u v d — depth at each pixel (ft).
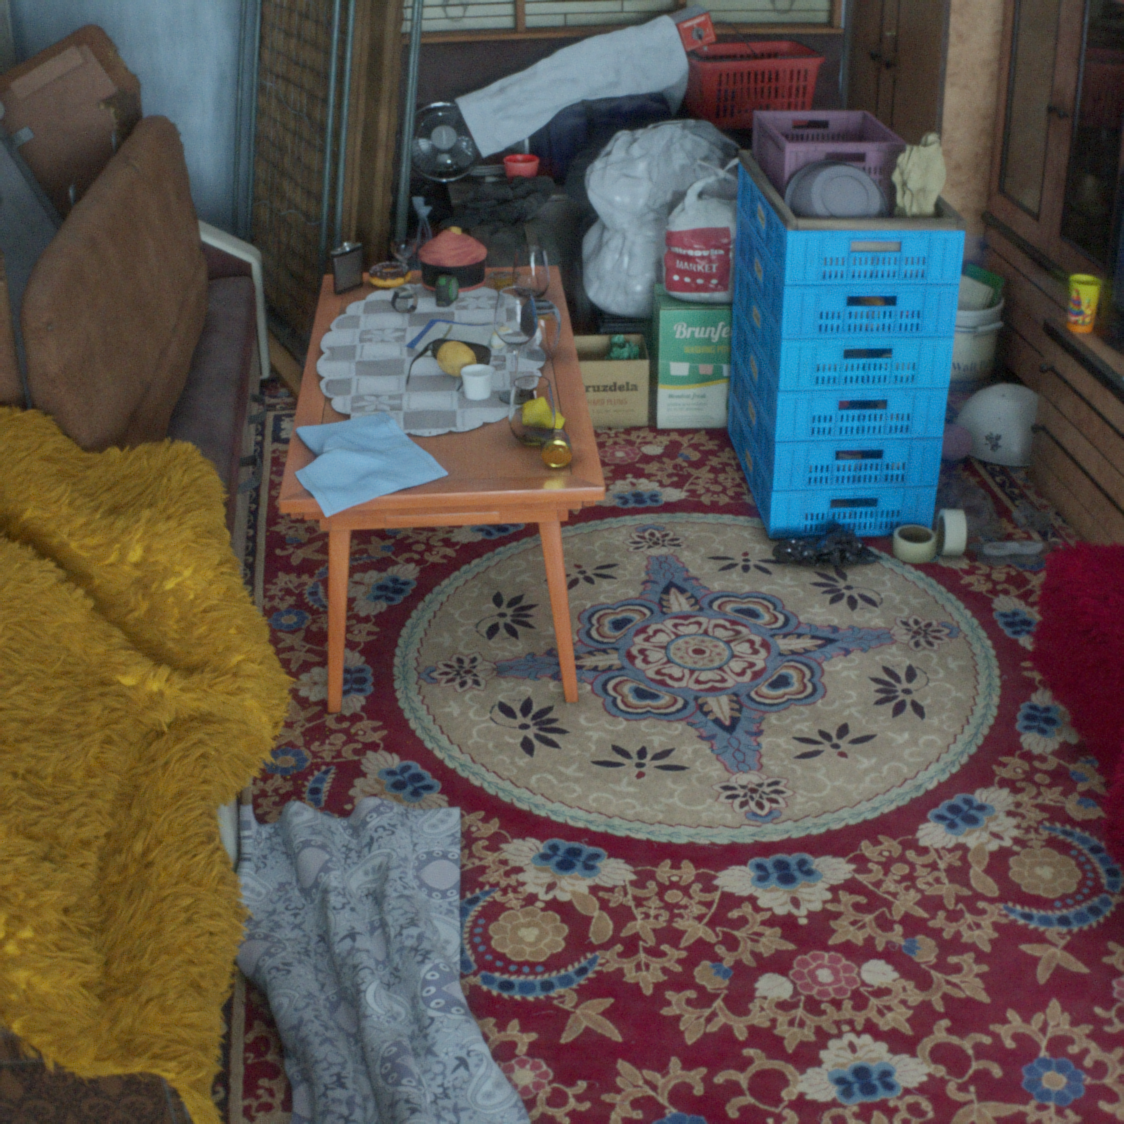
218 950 6.528
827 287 10.770
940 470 12.885
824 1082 7.156
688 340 13.220
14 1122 6.045
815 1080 7.170
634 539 11.894
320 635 10.751
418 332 11.252
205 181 17.733
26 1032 5.563
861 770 9.317
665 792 9.176
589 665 10.383
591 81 15.108
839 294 10.818
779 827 8.865
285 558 11.710
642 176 13.484
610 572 11.460
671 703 9.982
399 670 10.359
